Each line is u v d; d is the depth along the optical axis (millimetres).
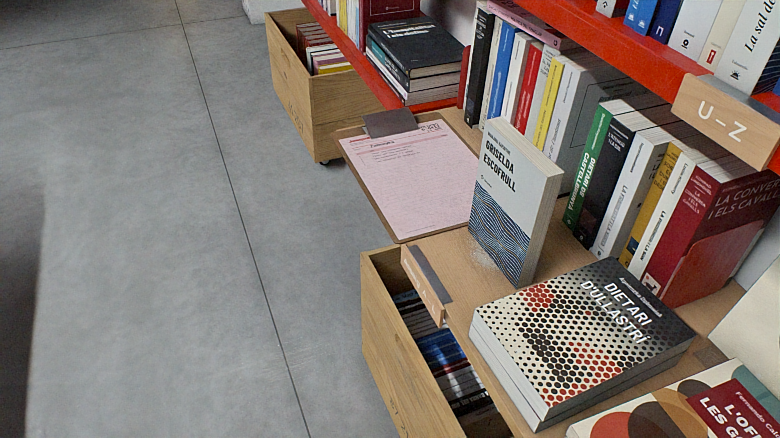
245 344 1198
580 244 798
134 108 1939
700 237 611
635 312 627
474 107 996
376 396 1110
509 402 604
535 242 675
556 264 766
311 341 1208
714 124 457
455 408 879
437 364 958
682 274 651
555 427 583
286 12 1800
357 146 969
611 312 627
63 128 1833
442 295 717
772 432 497
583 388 551
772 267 596
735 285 743
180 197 1571
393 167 924
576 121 777
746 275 748
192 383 1122
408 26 1182
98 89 2039
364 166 925
